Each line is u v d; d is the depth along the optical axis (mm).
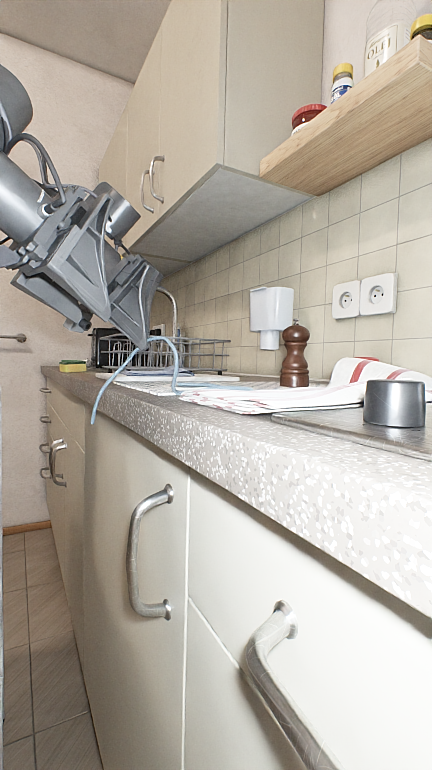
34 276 401
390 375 446
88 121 2011
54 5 1648
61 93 1939
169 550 390
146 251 1530
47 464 1930
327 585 191
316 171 843
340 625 184
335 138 718
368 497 136
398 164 767
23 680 1060
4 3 1642
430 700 143
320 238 965
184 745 363
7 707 975
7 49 1812
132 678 517
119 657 583
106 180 1859
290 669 217
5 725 927
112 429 619
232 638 276
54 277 339
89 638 826
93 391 620
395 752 157
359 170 833
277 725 228
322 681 194
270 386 646
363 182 845
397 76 559
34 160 1898
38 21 1729
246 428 238
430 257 708
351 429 209
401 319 763
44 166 539
